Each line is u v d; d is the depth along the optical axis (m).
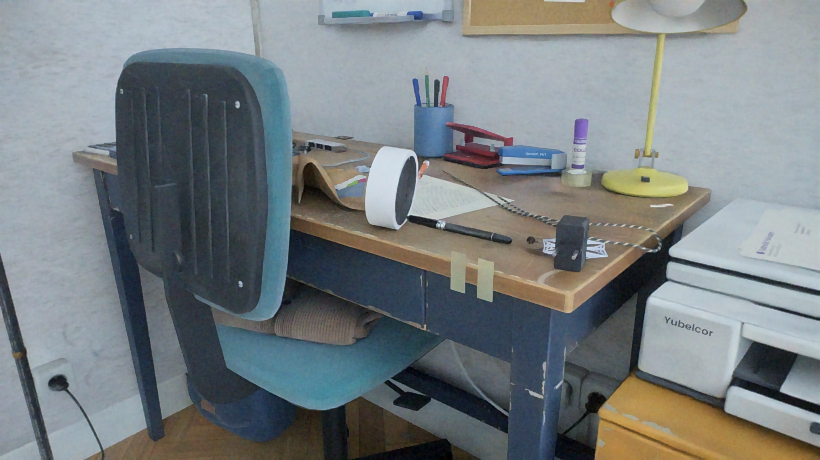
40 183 1.231
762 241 0.655
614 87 0.984
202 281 0.804
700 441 0.558
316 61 1.434
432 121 1.125
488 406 1.272
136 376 1.427
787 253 0.619
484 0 1.084
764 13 0.823
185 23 1.401
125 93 0.860
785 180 0.859
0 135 1.159
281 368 0.883
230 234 0.740
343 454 1.177
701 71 0.893
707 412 0.600
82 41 1.237
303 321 0.909
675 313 0.606
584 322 0.690
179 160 0.792
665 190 0.849
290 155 0.699
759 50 0.838
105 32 1.268
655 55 0.868
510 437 0.678
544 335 0.609
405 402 0.957
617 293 0.763
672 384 0.629
